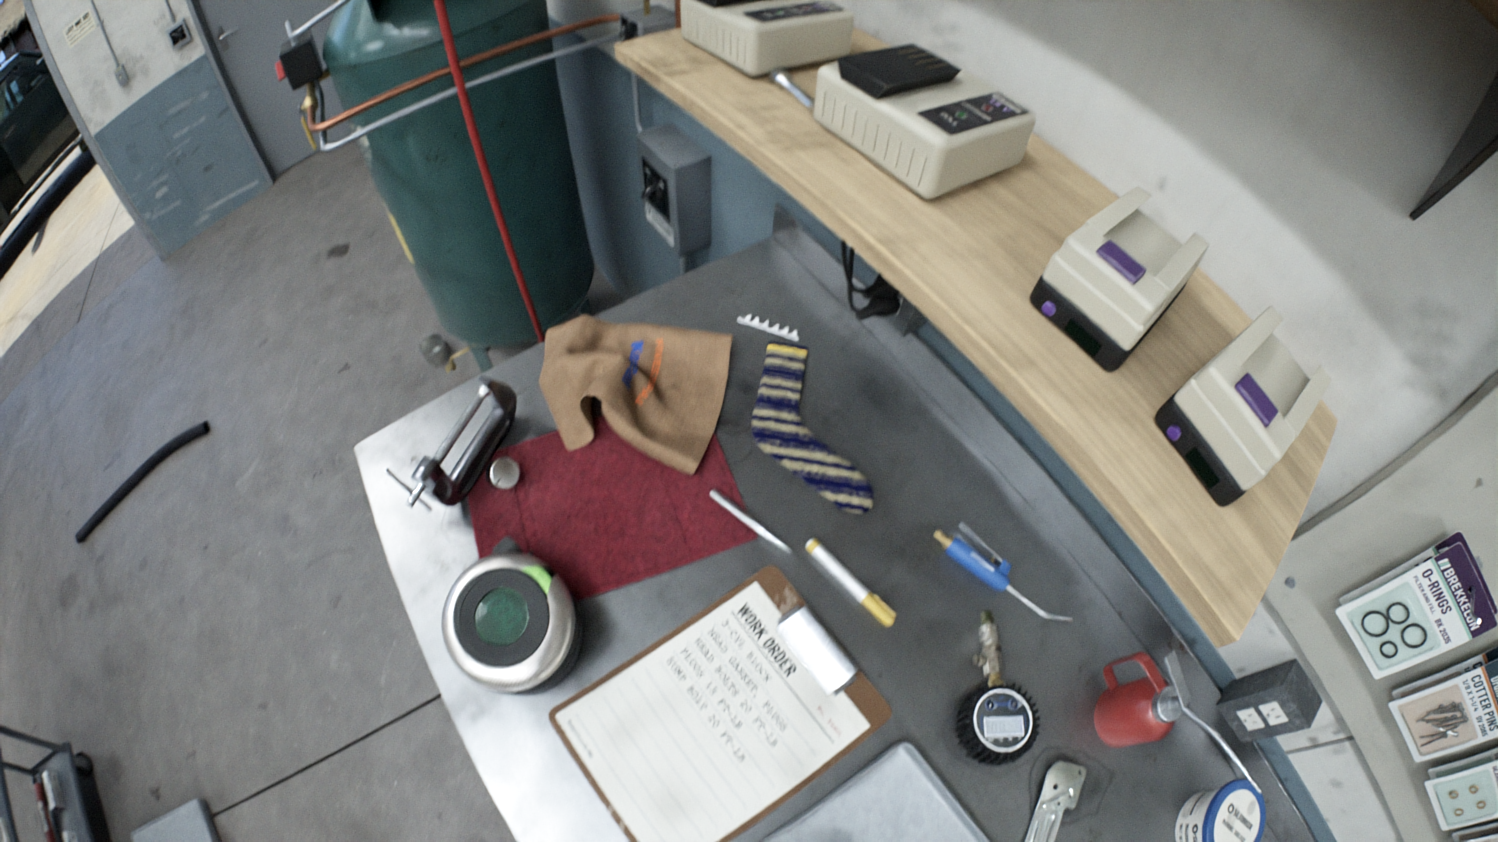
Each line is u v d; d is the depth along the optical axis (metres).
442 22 0.602
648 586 0.671
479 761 0.550
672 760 0.567
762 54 0.460
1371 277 0.259
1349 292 0.282
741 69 0.481
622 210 1.616
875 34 0.571
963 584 0.686
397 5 0.758
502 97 1.000
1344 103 0.218
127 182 1.798
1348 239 0.265
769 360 0.836
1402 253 0.226
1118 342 0.306
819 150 0.428
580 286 1.600
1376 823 0.317
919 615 0.665
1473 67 0.104
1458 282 0.187
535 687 0.562
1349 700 0.346
